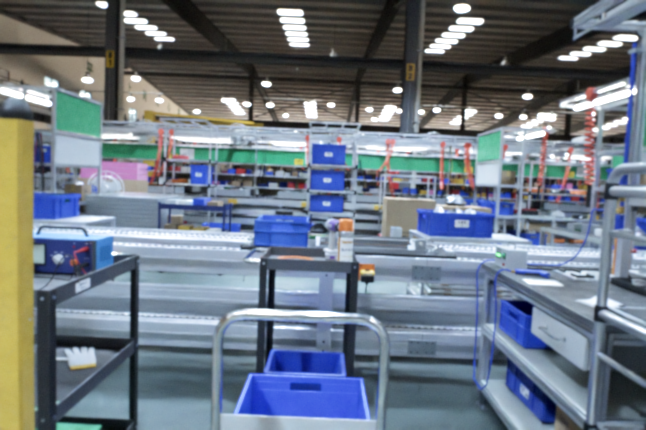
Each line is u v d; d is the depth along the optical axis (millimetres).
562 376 1828
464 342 2716
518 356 2060
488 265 2446
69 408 1389
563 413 1868
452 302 2700
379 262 2683
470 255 3266
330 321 1104
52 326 1277
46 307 1258
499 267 2390
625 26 2402
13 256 667
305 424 1130
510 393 2372
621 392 1698
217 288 2691
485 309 2502
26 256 681
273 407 1721
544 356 2042
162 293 2693
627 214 2484
